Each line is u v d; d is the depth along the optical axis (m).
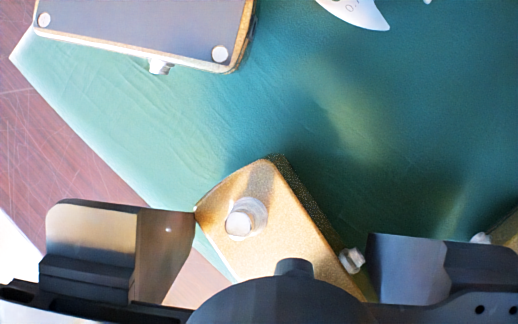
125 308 0.152
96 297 0.154
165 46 0.207
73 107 0.268
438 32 0.239
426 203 0.244
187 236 0.216
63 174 0.271
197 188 0.260
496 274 0.152
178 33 0.206
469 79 0.238
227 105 0.256
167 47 0.207
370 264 0.221
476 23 0.236
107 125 0.265
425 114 0.242
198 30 0.205
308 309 0.117
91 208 0.155
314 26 0.248
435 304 0.146
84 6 0.209
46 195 0.274
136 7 0.207
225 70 0.207
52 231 0.158
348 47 0.246
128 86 0.263
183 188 0.261
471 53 0.237
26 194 0.276
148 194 0.264
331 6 0.232
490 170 0.238
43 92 0.270
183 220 0.207
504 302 0.143
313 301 0.121
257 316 0.115
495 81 0.236
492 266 0.155
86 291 0.153
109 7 0.208
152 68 0.223
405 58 0.242
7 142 0.276
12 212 0.278
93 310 0.152
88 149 0.269
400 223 0.246
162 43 0.207
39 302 0.146
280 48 0.251
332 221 0.251
